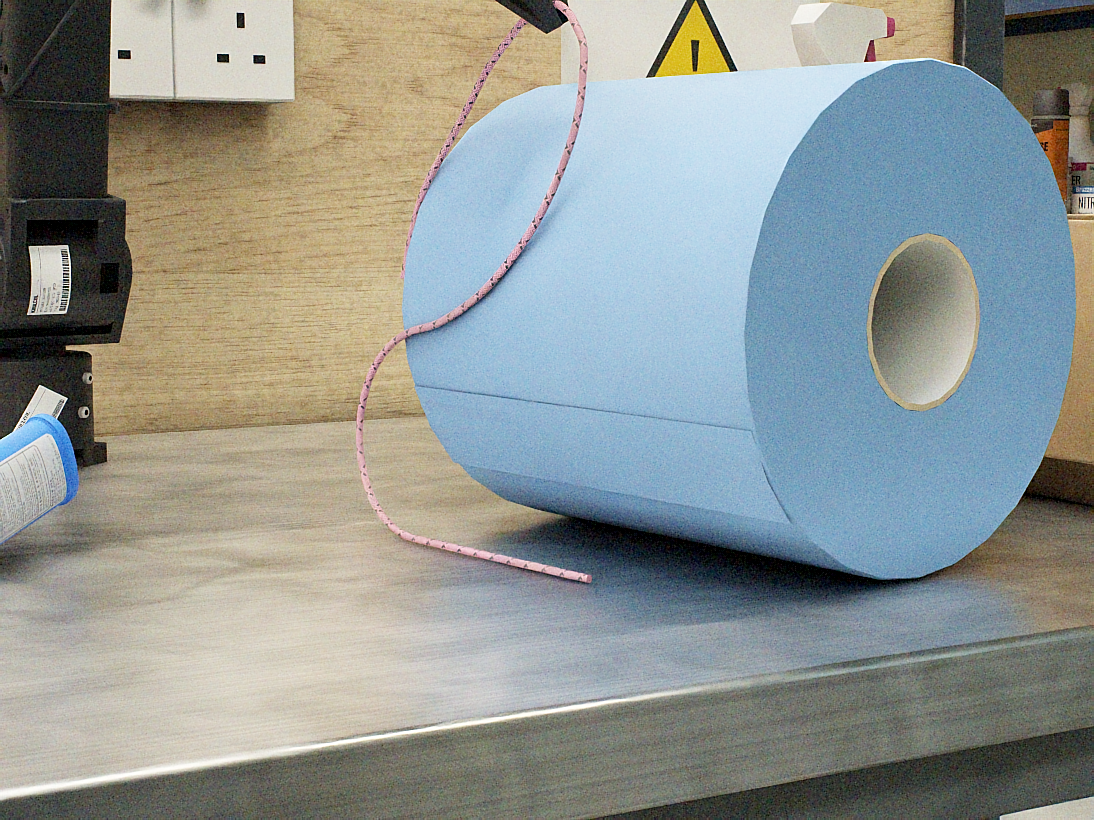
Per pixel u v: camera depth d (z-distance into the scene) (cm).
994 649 58.8
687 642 58.7
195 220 111.0
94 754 46.9
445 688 53.2
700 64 126.7
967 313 69.0
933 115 66.1
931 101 66.0
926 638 59.2
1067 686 60.4
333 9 113.8
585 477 70.9
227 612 62.9
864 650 57.6
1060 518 81.1
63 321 93.9
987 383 69.6
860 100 63.5
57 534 77.4
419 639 59.1
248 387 113.7
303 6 112.8
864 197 64.1
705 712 53.6
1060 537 76.6
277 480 92.0
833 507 64.5
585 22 122.1
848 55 116.9
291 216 113.9
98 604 64.1
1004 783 64.3
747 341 60.9
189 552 73.5
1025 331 70.8
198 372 112.1
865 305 64.6
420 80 117.0
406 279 75.3
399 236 117.4
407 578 68.5
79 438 95.8
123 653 57.3
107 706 51.3
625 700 52.4
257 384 113.9
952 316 69.5
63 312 93.2
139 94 104.4
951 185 67.1
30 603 64.3
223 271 112.2
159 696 52.4
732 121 65.0
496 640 58.9
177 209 110.4
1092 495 84.1
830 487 64.3
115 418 109.9
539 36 120.7
